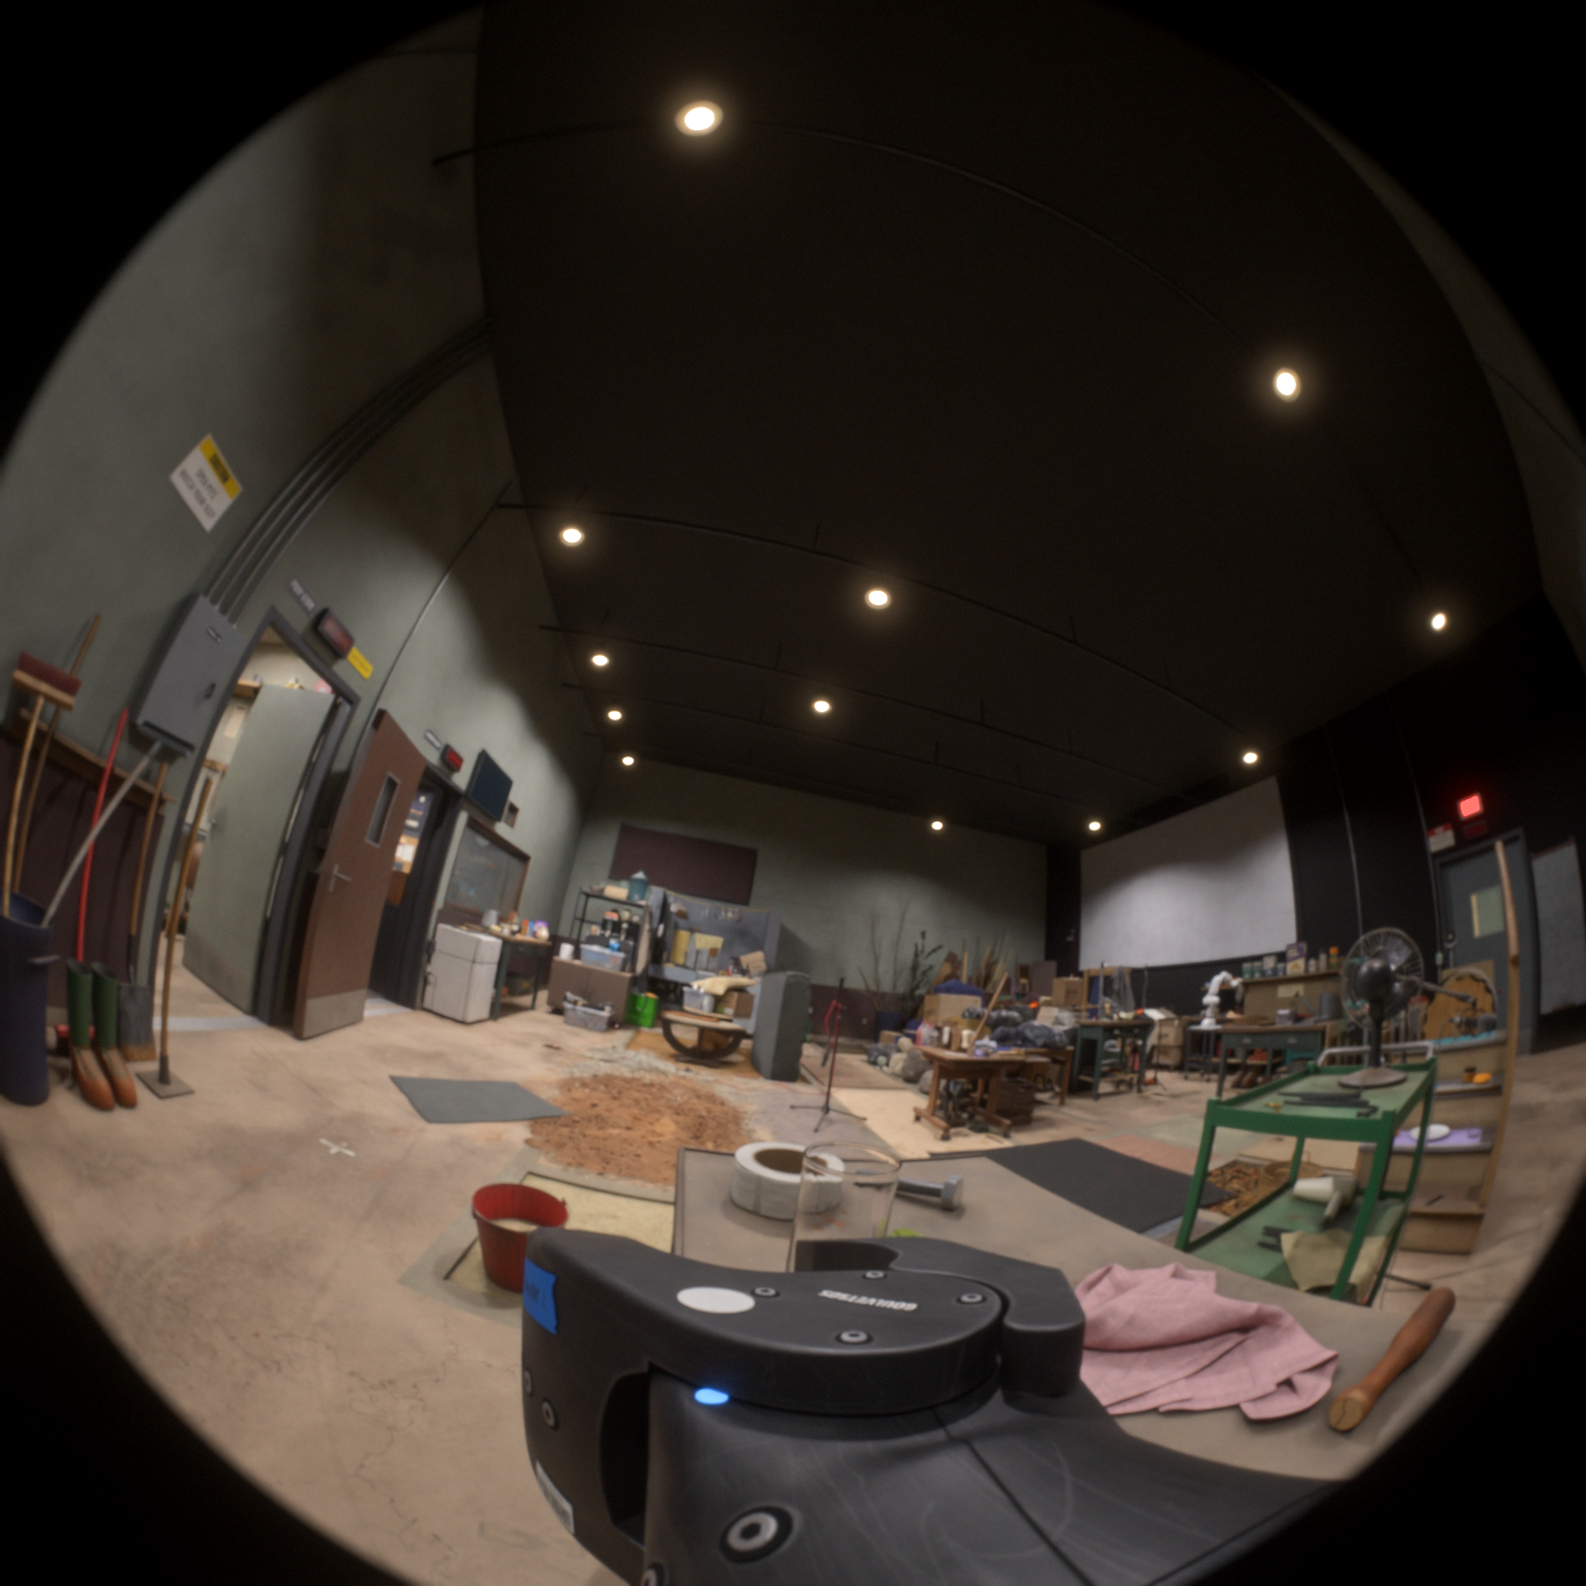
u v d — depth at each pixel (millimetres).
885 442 2778
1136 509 2708
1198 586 3134
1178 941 6126
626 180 999
